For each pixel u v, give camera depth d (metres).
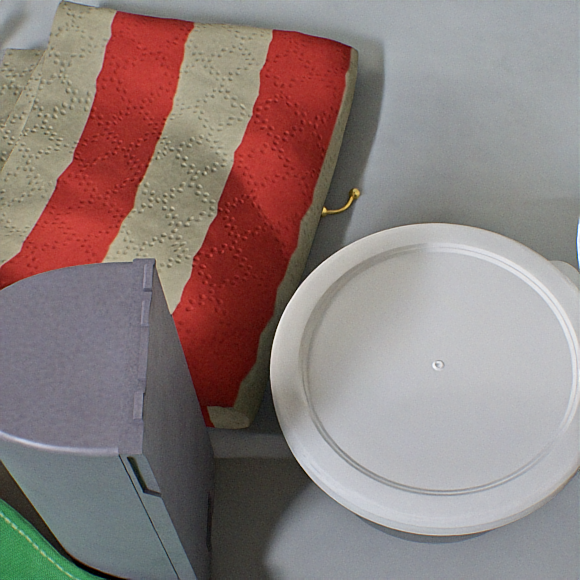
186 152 0.344
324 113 0.349
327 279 0.298
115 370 0.224
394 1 0.382
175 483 0.254
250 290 0.320
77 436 0.218
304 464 0.279
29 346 0.227
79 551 0.277
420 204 0.355
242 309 0.317
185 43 0.362
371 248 0.301
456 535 0.294
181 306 0.314
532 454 0.276
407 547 0.309
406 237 0.302
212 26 0.365
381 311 0.294
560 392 0.282
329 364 0.289
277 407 0.284
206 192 0.334
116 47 0.364
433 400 0.283
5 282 0.318
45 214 0.339
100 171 0.346
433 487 0.274
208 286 0.318
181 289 0.317
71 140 0.355
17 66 0.376
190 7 0.388
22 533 0.297
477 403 0.282
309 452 0.278
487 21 0.377
